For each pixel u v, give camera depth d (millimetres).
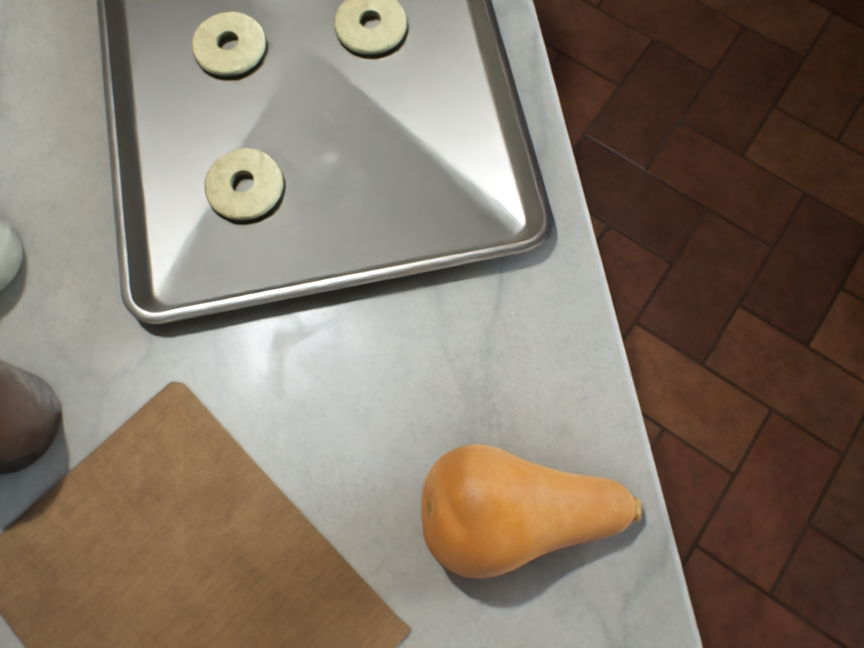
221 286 458
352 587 404
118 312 455
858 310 1389
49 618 400
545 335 448
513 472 368
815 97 1532
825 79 1545
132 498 420
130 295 439
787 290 1402
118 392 440
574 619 399
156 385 441
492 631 398
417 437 430
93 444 430
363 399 437
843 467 1301
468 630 398
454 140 488
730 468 1302
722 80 1547
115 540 413
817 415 1330
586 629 398
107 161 487
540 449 427
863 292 1400
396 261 462
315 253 464
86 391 440
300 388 440
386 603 403
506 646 395
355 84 502
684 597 402
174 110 497
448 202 474
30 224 474
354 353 446
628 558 409
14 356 447
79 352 448
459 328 450
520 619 399
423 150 486
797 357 1363
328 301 456
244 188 479
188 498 419
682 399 1341
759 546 1262
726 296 1400
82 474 423
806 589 1240
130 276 445
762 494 1288
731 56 1565
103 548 411
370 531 414
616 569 407
